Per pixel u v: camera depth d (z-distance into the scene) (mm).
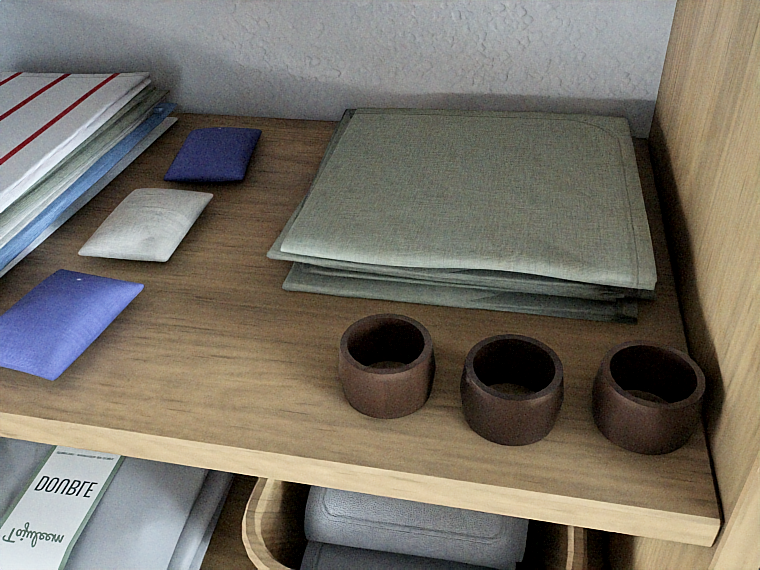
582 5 544
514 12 557
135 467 602
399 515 523
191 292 434
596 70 570
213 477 617
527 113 548
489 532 511
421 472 319
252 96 648
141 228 454
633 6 537
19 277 453
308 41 606
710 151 378
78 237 490
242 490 655
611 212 425
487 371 354
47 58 670
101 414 355
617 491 307
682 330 389
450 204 441
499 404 315
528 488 310
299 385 366
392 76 609
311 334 398
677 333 388
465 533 513
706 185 379
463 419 343
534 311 404
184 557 557
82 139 519
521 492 309
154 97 603
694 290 383
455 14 567
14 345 370
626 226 413
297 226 428
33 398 366
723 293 329
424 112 558
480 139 514
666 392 346
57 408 359
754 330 282
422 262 398
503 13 559
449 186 459
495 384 362
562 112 597
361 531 525
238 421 348
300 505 595
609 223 416
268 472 338
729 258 325
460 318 405
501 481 314
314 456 329
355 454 329
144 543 554
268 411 352
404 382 331
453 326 399
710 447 326
